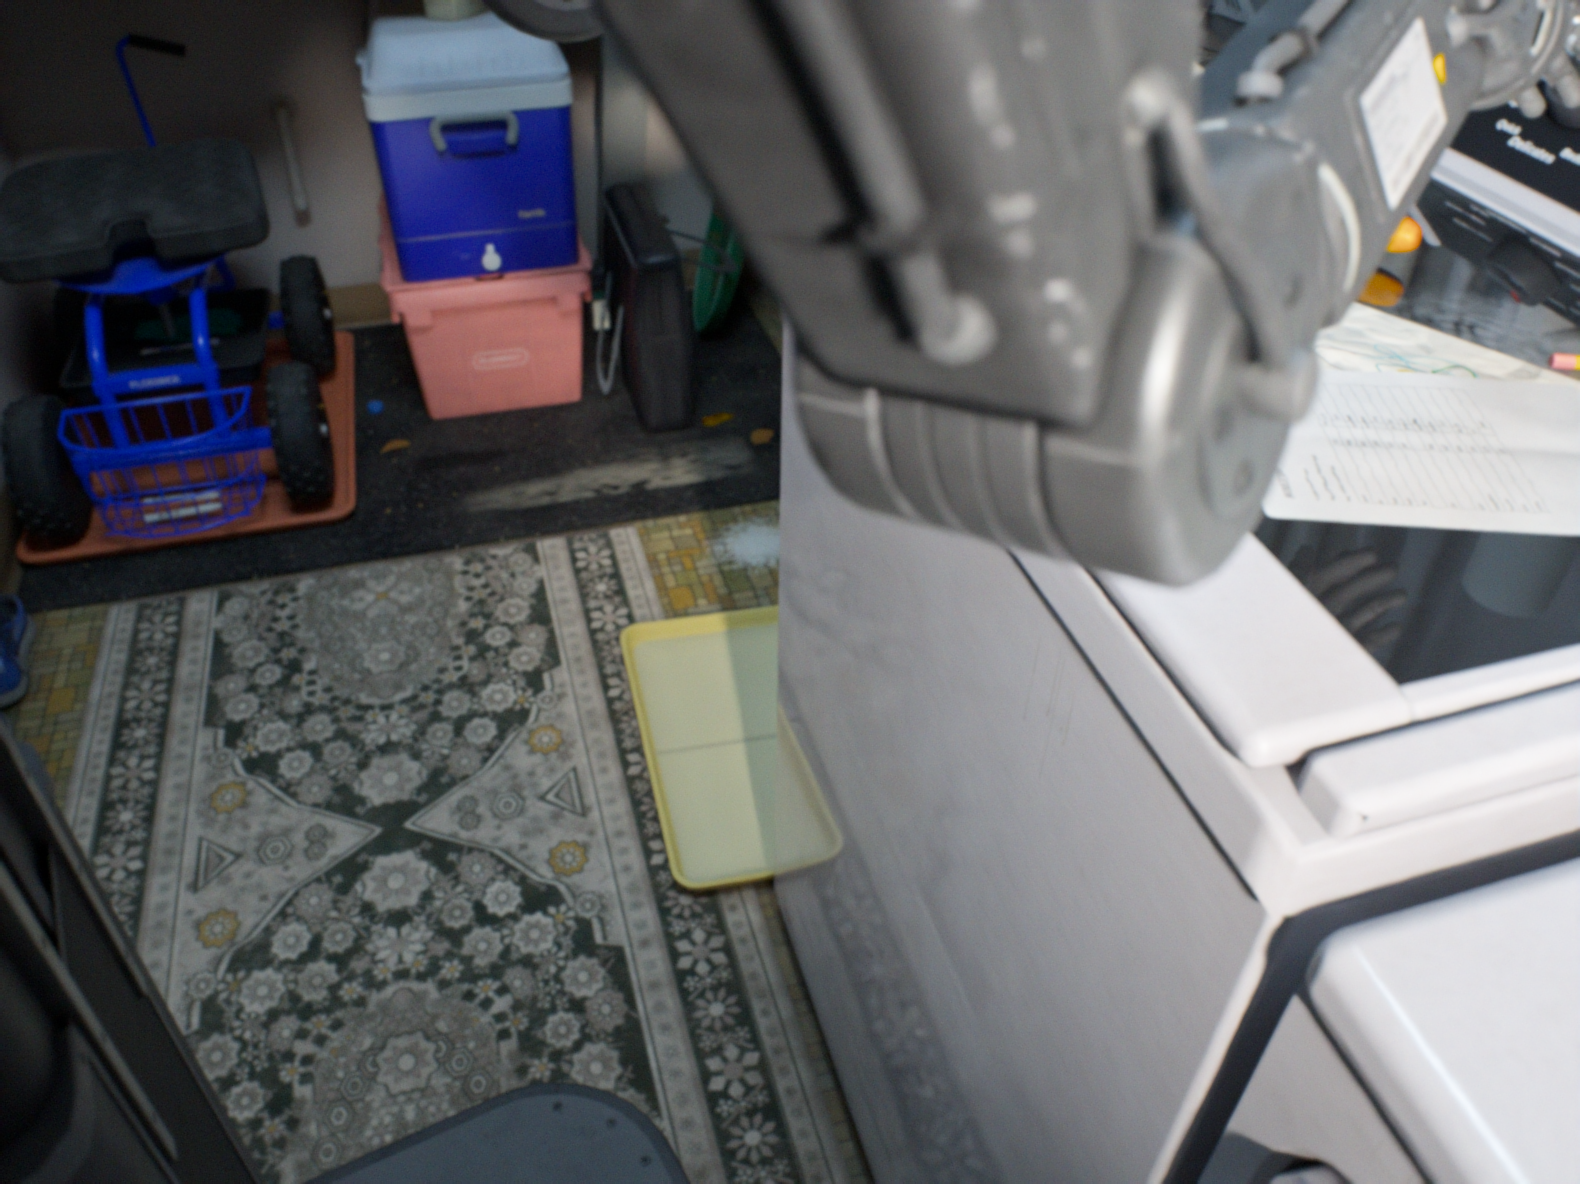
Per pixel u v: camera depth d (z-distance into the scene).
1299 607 0.504
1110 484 0.223
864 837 1.026
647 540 2.133
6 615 1.828
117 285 1.954
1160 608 0.504
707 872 1.555
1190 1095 0.544
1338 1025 0.417
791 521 1.096
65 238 1.869
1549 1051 0.385
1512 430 0.621
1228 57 0.368
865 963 1.093
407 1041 1.367
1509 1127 0.364
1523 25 0.417
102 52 2.283
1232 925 0.487
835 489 0.280
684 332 2.273
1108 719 0.565
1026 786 0.672
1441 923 0.425
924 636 0.797
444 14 2.056
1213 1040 0.516
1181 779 0.501
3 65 2.245
